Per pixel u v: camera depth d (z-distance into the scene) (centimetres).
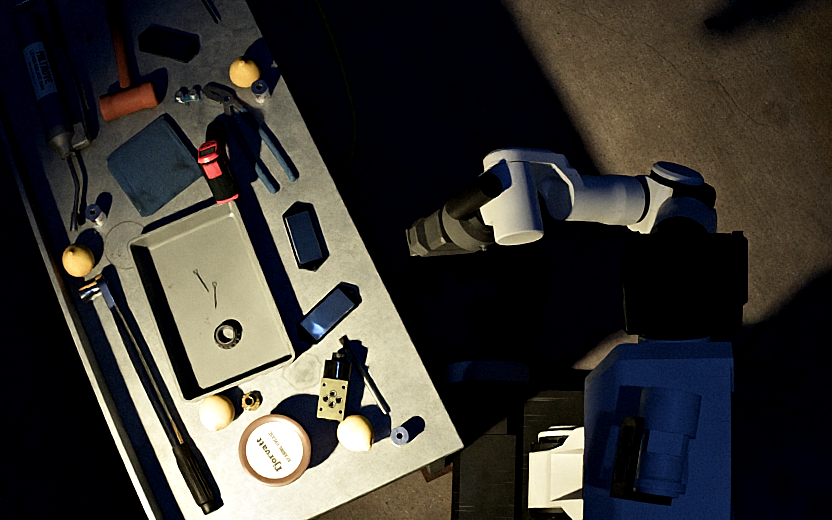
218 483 173.8
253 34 193.5
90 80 192.1
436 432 175.4
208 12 194.9
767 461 115.0
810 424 115.2
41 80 186.2
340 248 183.2
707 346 120.9
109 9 192.8
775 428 115.7
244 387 177.7
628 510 116.5
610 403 120.8
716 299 121.8
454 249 156.3
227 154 187.8
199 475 171.3
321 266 182.5
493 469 233.5
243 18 194.4
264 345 179.0
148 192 184.7
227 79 191.4
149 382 175.1
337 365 172.7
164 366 178.8
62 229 185.1
